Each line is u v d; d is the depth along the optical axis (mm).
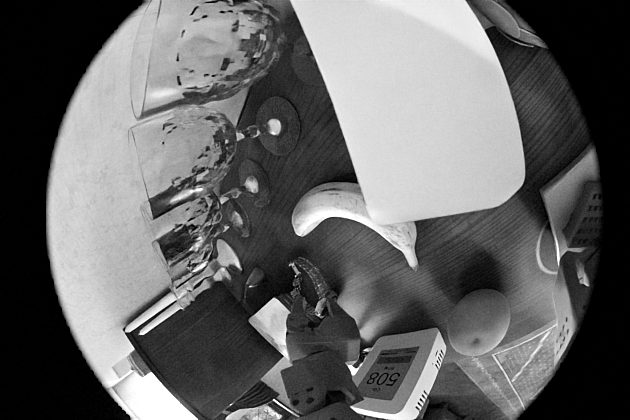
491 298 142
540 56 55
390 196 59
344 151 208
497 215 144
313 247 293
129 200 219
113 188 176
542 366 660
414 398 153
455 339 148
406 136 50
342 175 222
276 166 269
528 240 129
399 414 138
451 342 155
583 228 64
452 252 185
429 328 238
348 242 255
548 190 95
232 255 449
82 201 129
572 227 76
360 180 62
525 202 122
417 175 53
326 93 190
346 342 169
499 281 160
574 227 73
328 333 169
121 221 224
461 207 51
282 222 308
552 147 87
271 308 401
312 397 98
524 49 64
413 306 239
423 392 164
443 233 184
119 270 277
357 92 51
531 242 127
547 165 96
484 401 1198
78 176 107
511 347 877
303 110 212
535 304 134
